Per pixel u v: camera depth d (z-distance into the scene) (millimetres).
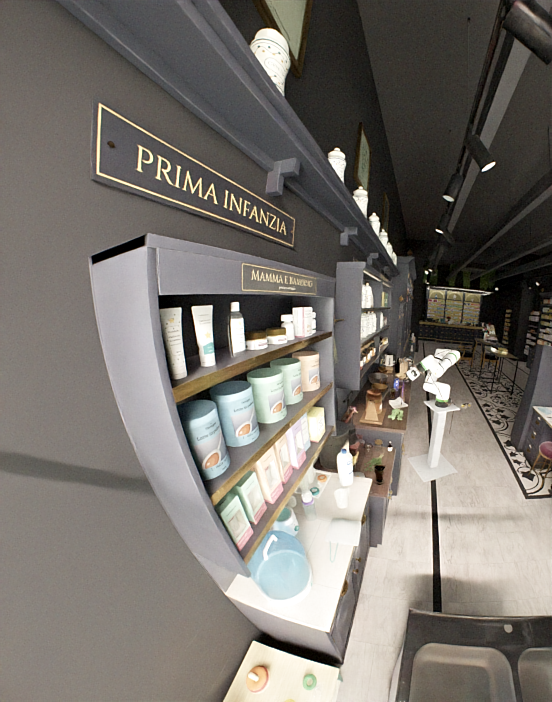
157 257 235
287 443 828
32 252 151
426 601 1185
